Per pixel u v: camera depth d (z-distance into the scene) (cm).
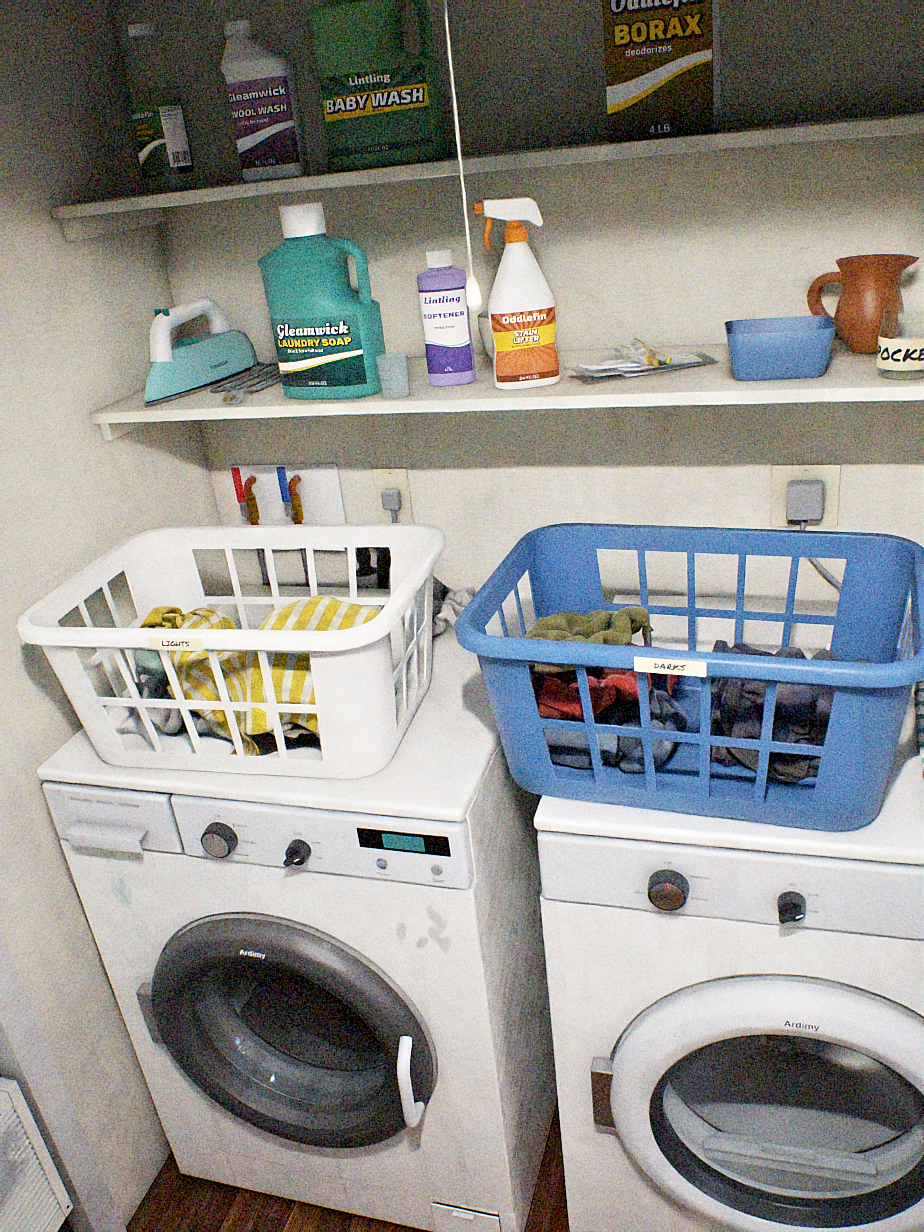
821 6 143.1
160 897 157.5
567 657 116.7
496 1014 152.6
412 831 135.4
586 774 135.9
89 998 175.4
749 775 131.7
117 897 160.6
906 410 164.6
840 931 123.9
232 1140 182.8
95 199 169.9
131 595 184.1
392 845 137.4
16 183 151.9
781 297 162.4
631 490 184.2
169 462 194.1
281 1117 168.6
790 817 120.5
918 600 118.0
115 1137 183.2
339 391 158.5
